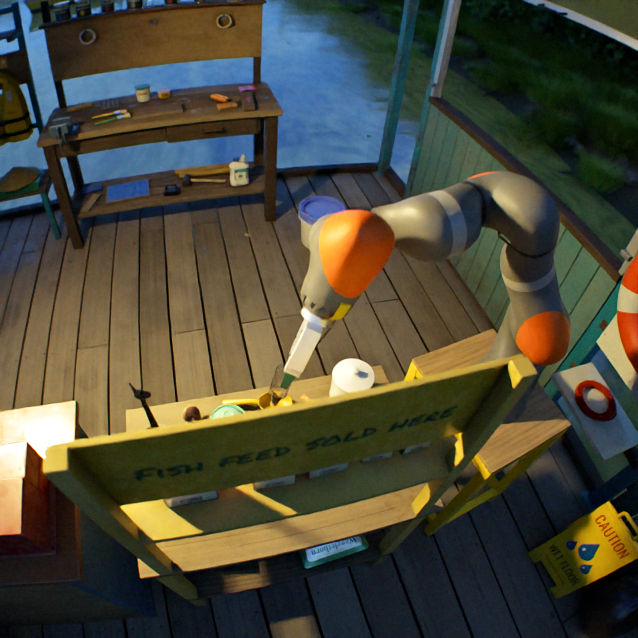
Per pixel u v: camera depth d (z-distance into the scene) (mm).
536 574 1679
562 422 1387
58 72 2364
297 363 835
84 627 1396
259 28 2576
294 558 1510
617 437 1584
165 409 1261
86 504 561
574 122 6102
